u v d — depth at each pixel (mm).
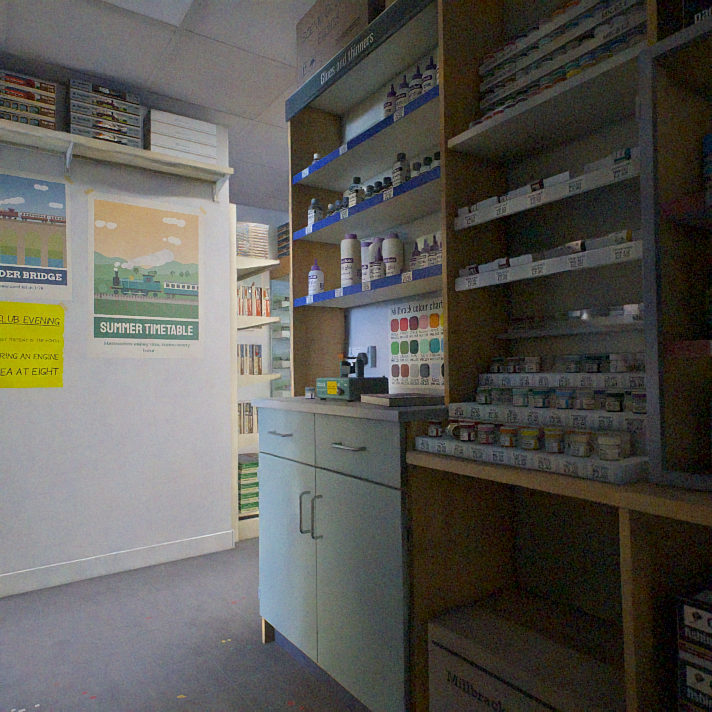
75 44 2394
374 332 2108
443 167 1442
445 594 1390
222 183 3035
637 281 1265
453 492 1418
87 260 2752
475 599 1450
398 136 1742
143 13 2192
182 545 2957
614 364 1185
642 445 1009
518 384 1376
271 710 1632
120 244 2840
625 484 929
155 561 2876
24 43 2389
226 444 3127
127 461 2826
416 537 1343
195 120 2898
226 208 3173
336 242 2221
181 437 2985
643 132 941
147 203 2923
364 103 2160
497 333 1533
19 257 2588
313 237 2133
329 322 2225
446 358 1429
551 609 1350
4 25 2264
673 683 953
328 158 1930
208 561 2910
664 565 952
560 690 1024
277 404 1858
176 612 2303
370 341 2130
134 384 2857
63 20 2235
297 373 2135
